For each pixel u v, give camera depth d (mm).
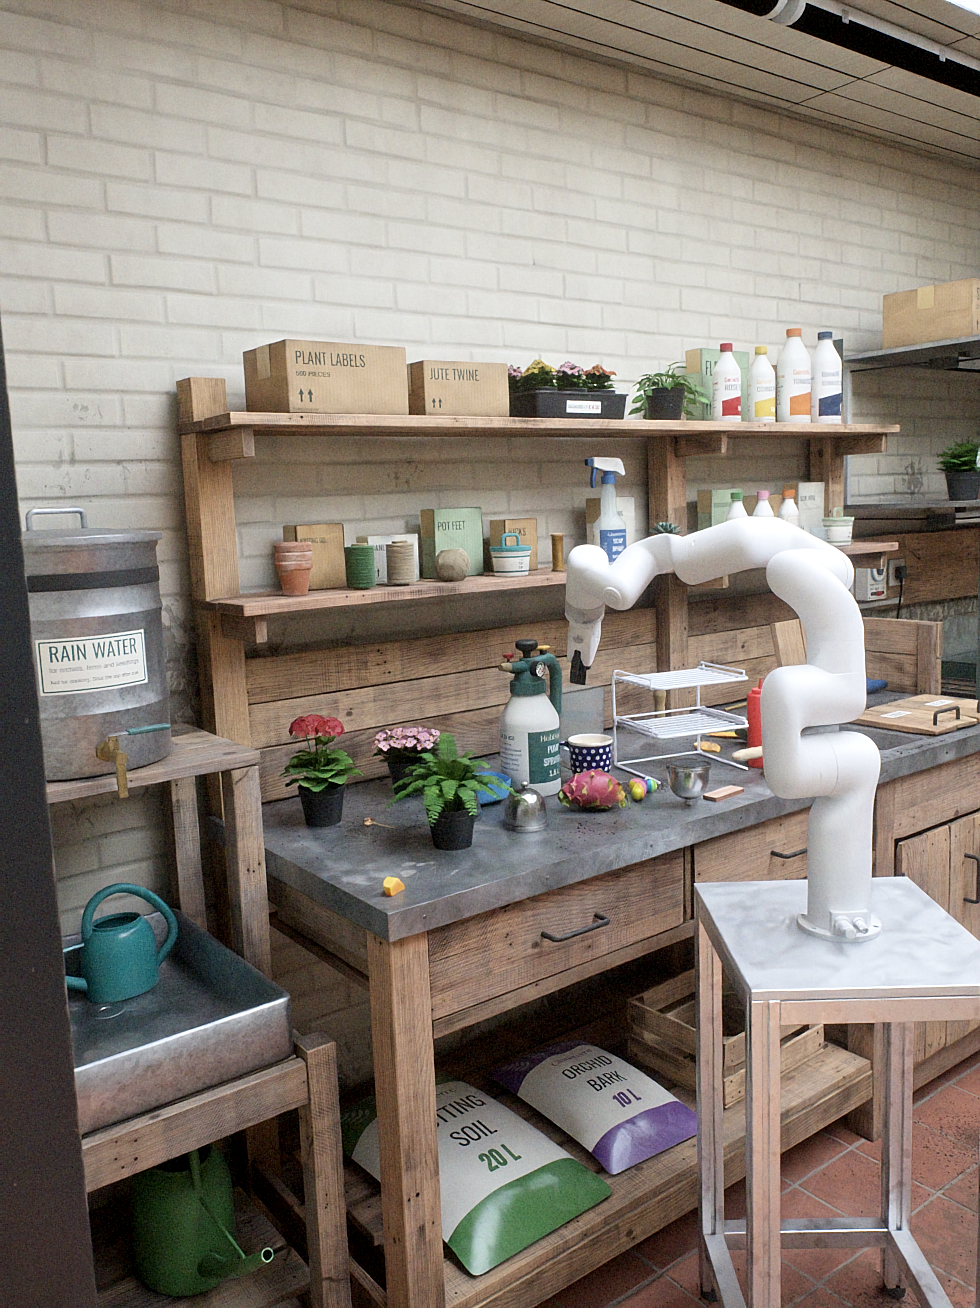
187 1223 1754
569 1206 1895
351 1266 1817
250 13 2013
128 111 1896
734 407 2612
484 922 1662
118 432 1934
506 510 2485
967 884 2516
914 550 3438
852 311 3206
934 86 2817
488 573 2380
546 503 2554
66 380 1872
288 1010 1627
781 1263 2036
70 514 1897
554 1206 1883
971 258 3570
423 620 2369
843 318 3180
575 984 2751
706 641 2884
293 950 2241
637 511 2736
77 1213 872
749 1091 1495
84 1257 879
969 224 3547
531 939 1725
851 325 3207
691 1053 2261
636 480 2728
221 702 2006
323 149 2128
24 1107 839
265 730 2119
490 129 2363
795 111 2959
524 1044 2509
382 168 2210
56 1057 851
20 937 826
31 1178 847
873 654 3071
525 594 2541
